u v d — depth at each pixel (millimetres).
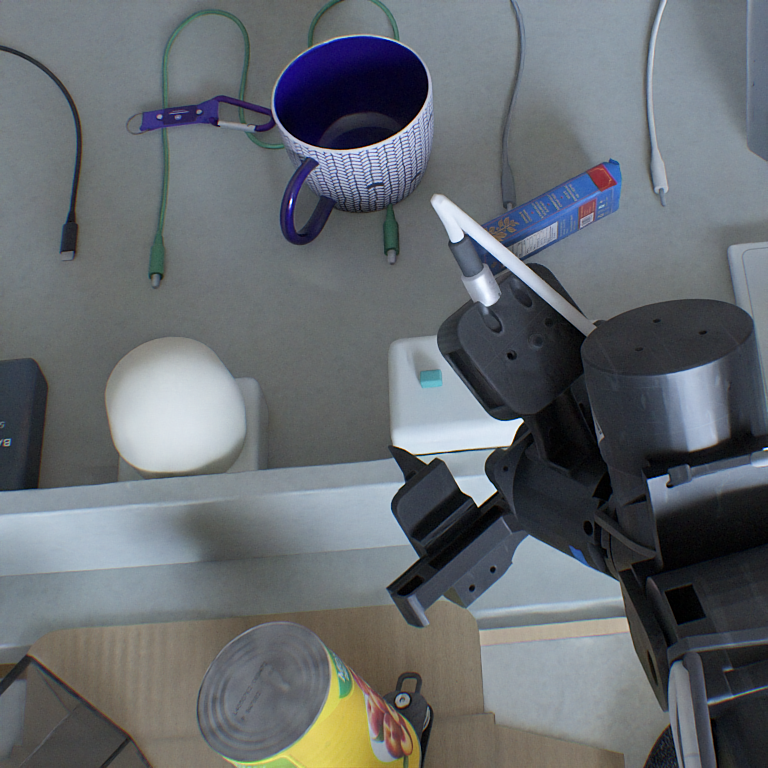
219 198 1174
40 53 1280
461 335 639
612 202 1117
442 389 958
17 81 1265
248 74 1242
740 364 590
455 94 1208
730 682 529
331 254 1135
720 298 1081
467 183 1159
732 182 1136
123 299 1130
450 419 945
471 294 644
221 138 1207
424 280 1114
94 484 964
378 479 947
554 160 1163
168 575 1004
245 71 1239
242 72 1244
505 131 1178
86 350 1109
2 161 1218
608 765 903
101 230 1168
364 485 946
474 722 927
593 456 666
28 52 1283
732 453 588
